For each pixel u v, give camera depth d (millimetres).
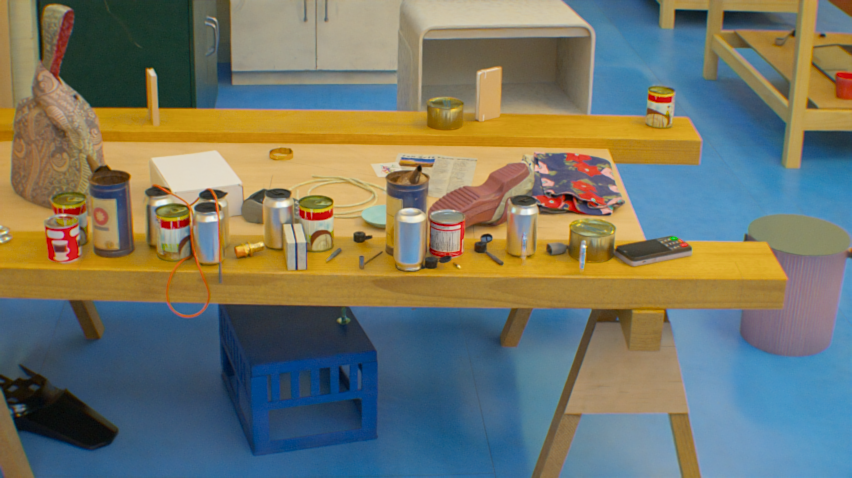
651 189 5173
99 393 3648
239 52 6206
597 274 2847
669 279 2839
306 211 2892
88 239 2950
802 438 3488
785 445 3456
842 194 5170
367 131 3674
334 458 3385
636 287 2845
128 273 2823
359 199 3296
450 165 3527
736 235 4768
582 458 3403
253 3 6124
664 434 3513
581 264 2841
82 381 3706
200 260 2842
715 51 6447
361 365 3388
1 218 3139
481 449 3439
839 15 8003
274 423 3535
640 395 3073
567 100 4215
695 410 3629
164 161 3288
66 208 2879
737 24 7664
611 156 3690
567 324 4104
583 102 4094
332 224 2926
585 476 3325
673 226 4835
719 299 2858
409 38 4060
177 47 4837
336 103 6086
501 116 3818
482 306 2858
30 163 3203
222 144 3648
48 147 3153
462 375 3800
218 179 3180
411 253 2821
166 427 3497
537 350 3945
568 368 3846
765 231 3931
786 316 3872
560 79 4339
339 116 3789
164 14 4787
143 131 3652
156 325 4038
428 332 4040
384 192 3341
